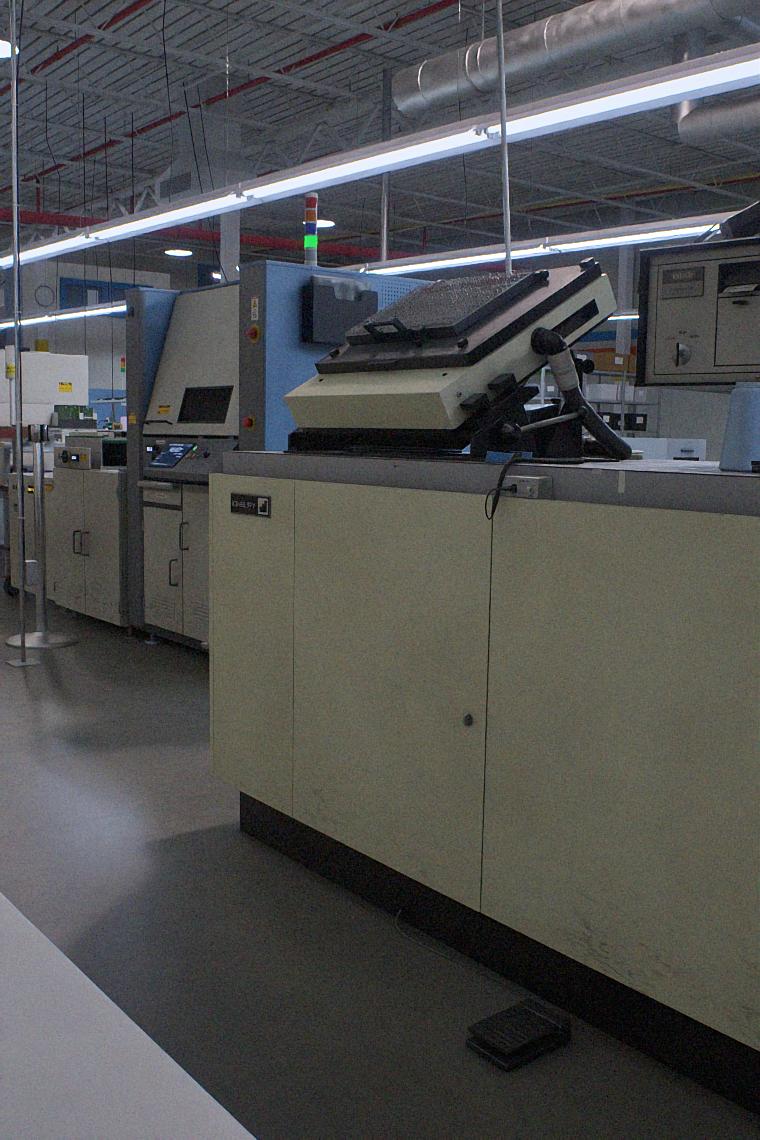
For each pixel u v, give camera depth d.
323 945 2.133
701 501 1.579
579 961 1.788
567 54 7.020
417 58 13.185
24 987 0.193
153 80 14.134
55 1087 0.163
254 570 2.504
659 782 1.637
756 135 16.155
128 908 2.281
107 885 2.394
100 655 4.837
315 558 2.309
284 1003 1.910
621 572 1.669
